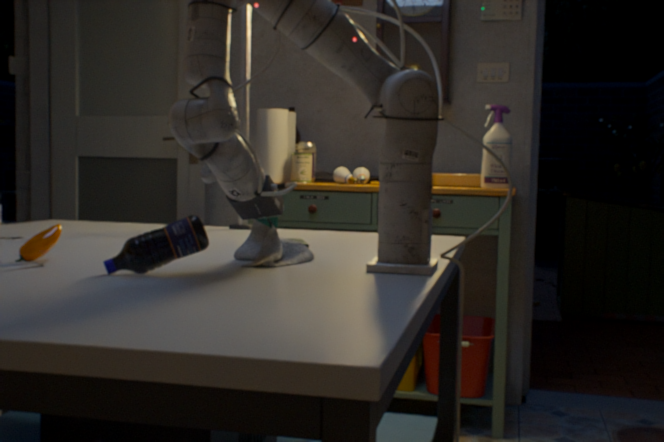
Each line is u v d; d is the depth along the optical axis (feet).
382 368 2.368
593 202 15.431
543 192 26.085
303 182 9.145
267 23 10.444
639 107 27.440
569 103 27.953
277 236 4.830
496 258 9.951
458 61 9.909
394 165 4.374
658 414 9.773
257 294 3.577
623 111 27.565
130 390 2.540
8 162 29.835
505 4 9.657
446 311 6.746
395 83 4.323
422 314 3.482
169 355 2.467
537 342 13.641
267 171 9.176
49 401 2.607
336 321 2.997
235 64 10.580
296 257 4.767
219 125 3.876
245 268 4.457
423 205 4.399
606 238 15.419
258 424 2.450
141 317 2.994
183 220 4.143
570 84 27.860
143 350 2.487
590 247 15.495
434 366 8.853
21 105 11.753
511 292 9.934
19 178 11.836
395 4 4.466
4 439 6.219
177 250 4.098
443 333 6.763
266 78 10.494
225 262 4.707
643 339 14.117
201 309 3.182
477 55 9.852
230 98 3.970
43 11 11.177
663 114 24.068
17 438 6.244
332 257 5.086
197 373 2.450
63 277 3.971
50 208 11.345
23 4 11.641
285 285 3.861
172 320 2.949
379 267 4.384
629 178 27.653
